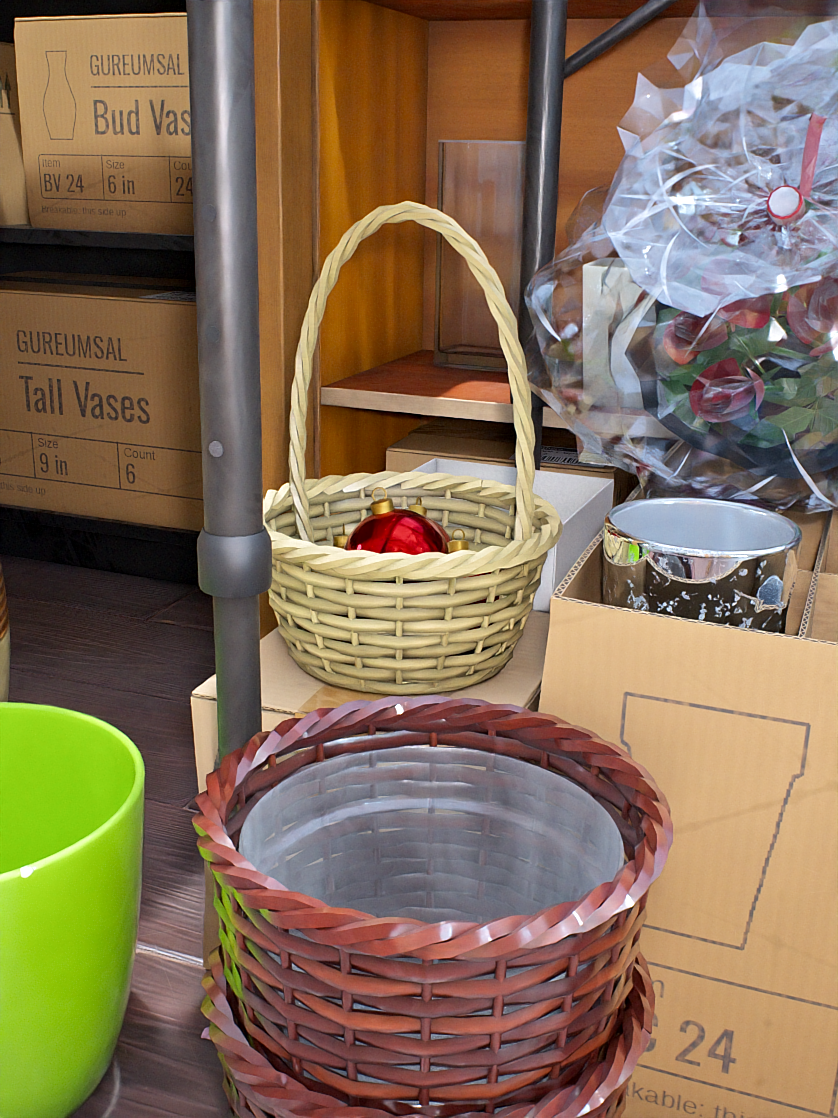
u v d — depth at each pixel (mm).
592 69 1311
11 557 1514
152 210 1305
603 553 612
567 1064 463
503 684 717
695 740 558
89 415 1404
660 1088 622
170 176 1285
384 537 662
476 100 1365
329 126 1163
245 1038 500
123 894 604
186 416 1358
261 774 543
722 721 550
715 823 567
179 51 1240
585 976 442
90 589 1410
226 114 489
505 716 575
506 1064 441
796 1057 588
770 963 578
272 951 444
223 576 548
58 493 1453
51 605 1357
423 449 1251
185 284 1486
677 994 602
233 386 525
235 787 519
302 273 1147
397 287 1376
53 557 1493
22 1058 577
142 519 1420
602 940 445
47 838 717
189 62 489
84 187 1328
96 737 684
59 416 1420
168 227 1304
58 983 574
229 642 565
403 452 1253
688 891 583
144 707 1114
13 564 1488
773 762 547
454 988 422
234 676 571
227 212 501
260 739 541
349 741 577
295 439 759
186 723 1084
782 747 543
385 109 1280
